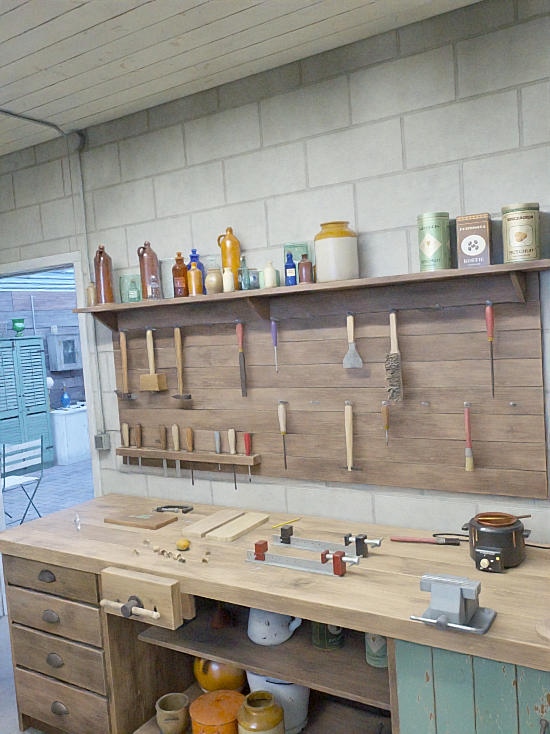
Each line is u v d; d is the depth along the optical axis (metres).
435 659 1.683
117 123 2.986
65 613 2.495
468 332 2.220
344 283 2.230
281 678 2.167
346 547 2.174
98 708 2.445
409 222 2.291
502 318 2.131
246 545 2.334
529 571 1.934
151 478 3.092
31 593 2.599
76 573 2.437
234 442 2.737
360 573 2.008
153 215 2.924
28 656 2.651
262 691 2.295
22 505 6.523
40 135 3.152
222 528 2.487
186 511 2.789
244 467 2.759
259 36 2.235
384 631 1.720
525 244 1.975
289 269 2.572
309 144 2.471
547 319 2.079
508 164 2.096
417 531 2.357
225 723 2.277
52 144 3.232
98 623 2.397
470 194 2.169
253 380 2.690
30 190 3.355
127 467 3.171
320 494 2.596
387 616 1.711
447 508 2.318
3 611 3.926
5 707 2.937
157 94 2.715
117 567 2.254
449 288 2.215
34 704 2.661
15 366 7.907
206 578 2.052
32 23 2.033
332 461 2.526
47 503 6.530
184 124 2.781
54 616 2.515
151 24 2.093
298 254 2.544
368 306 2.382
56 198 3.258
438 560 2.069
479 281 2.159
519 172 2.080
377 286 2.356
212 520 2.599
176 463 2.927
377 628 1.730
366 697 2.002
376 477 2.432
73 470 8.062
